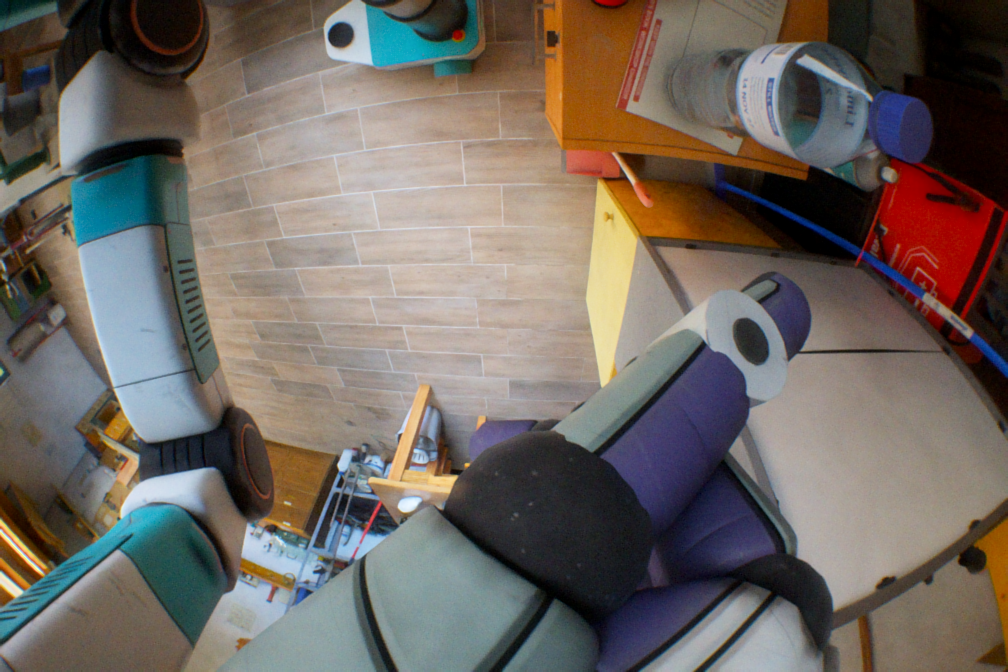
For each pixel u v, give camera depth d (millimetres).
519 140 1292
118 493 2672
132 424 159
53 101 556
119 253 136
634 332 784
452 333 1959
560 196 1418
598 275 1327
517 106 1207
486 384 2188
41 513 1886
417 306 1869
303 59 1110
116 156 118
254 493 206
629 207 995
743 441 313
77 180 108
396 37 902
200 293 211
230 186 1504
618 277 994
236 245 1739
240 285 1927
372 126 1300
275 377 2474
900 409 303
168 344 164
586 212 1446
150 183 140
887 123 97
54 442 2493
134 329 150
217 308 2088
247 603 2104
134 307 148
